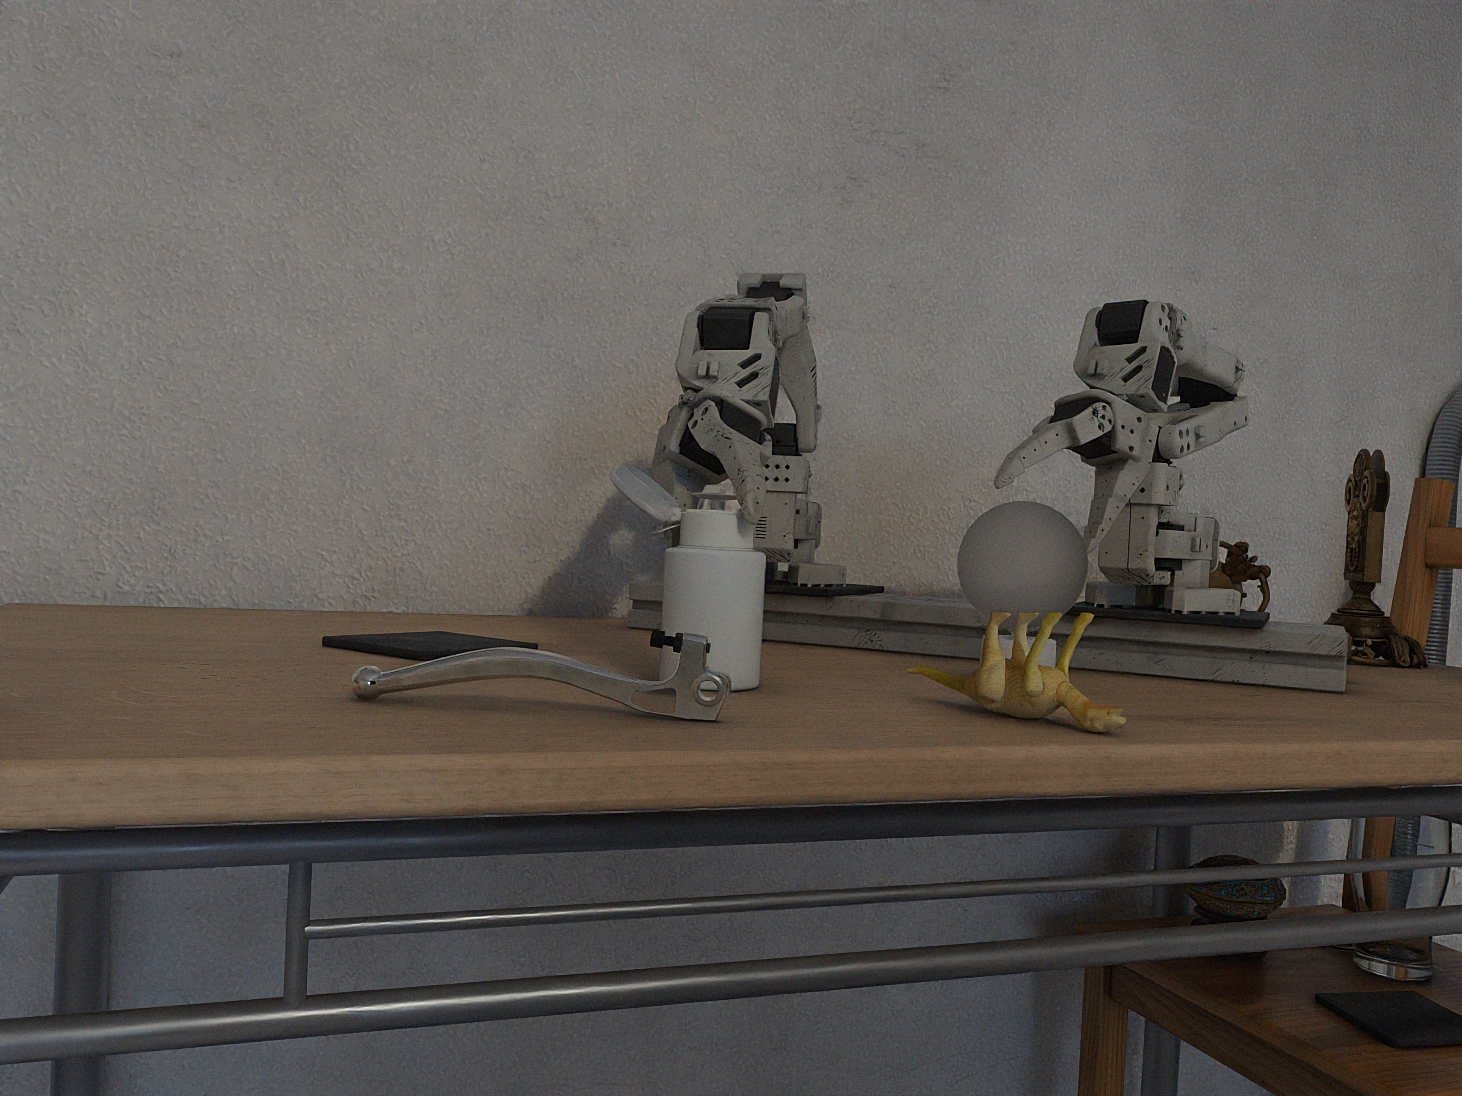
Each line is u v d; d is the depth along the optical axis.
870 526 1.277
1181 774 0.560
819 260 1.245
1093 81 1.351
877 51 1.259
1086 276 1.358
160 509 1.043
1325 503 1.490
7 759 0.400
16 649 0.686
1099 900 1.397
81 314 1.017
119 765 0.409
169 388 1.042
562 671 0.554
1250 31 1.422
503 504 1.144
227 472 1.060
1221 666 0.845
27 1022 0.452
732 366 0.738
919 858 1.314
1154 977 1.135
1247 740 0.582
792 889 1.263
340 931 0.489
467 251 1.123
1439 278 1.540
